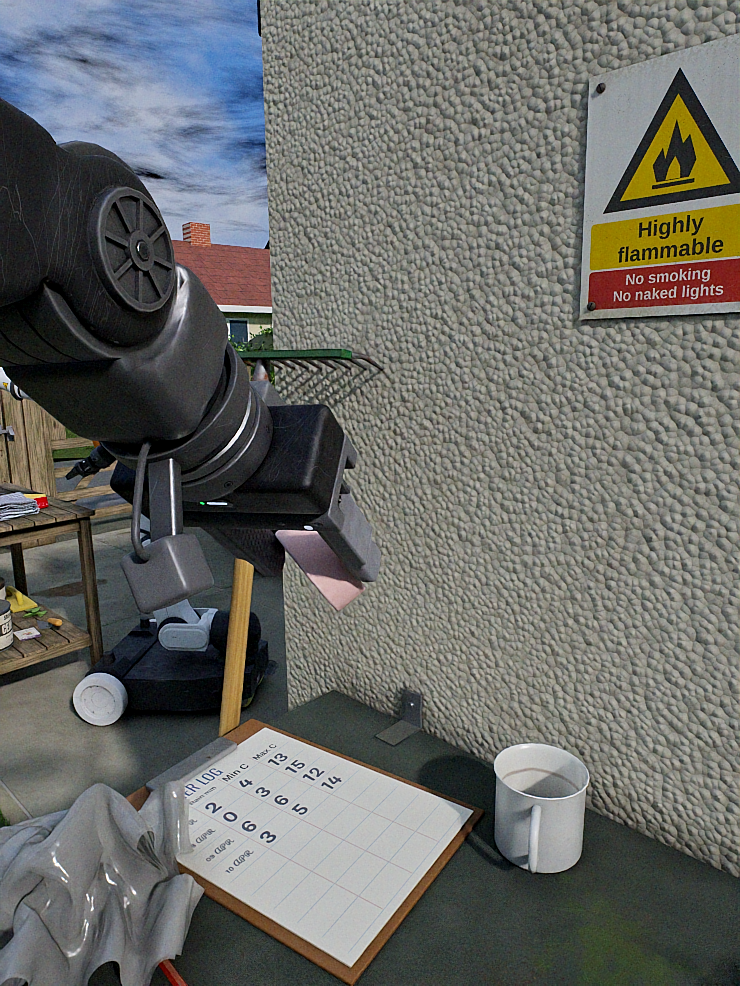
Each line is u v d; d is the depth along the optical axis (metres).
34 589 4.083
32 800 2.125
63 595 3.969
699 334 0.542
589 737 0.669
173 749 2.396
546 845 0.584
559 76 0.587
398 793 0.696
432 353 0.729
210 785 0.713
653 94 0.535
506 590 0.711
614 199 0.569
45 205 0.187
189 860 0.606
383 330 0.772
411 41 0.685
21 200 0.180
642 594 0.609
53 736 2.487
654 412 0.577
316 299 0.839
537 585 0.684
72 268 0.195
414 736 0.810
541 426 0.653
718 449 0.546
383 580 0.835
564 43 0.579
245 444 0.298
